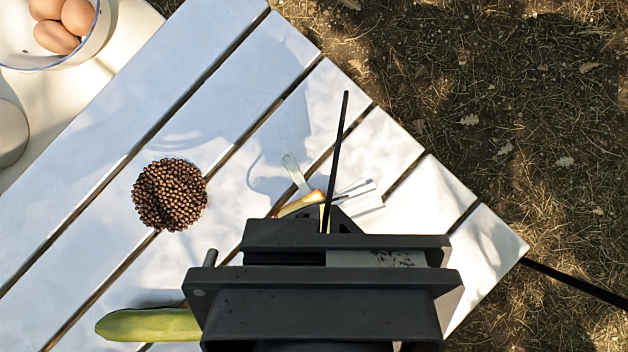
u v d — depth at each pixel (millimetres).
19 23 475
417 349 141
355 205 382
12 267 393
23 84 498
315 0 1185
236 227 391
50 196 393
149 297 391
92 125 394
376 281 122
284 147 392
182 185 381
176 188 387
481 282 388
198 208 381
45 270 392
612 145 1171
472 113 1174
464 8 1180
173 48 395
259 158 392
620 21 1178
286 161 392
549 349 1161
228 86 394
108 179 401
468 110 1175
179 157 393
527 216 1169
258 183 392
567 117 1172
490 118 1174
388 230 390
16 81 498
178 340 358
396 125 392
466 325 1164
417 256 134
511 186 1166
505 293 1165
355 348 112
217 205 392
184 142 393
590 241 1160
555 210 1168
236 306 118
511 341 1162
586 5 1176
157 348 390
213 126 393
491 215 389
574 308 1164
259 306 118
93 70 497
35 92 497
